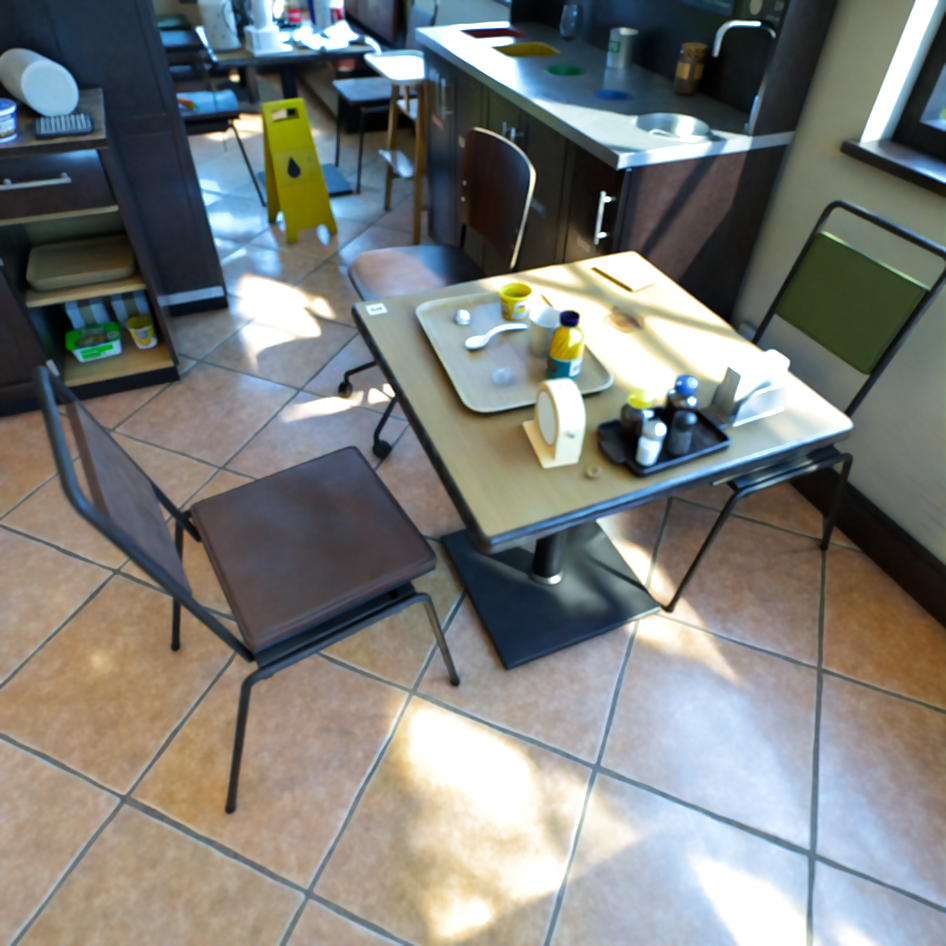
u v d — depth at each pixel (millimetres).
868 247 1682
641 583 1792
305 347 2614
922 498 1724
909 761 1484
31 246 2314
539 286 1543
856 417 1847
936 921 1264
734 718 1548
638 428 1112
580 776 1444
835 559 1899
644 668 1636
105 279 2141
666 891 1290
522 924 1246
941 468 1655
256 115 4702
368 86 3610
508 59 2277
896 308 1459
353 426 2275
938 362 1592
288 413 2317
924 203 1527
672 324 1435
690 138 1713
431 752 1475
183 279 2650
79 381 2253
